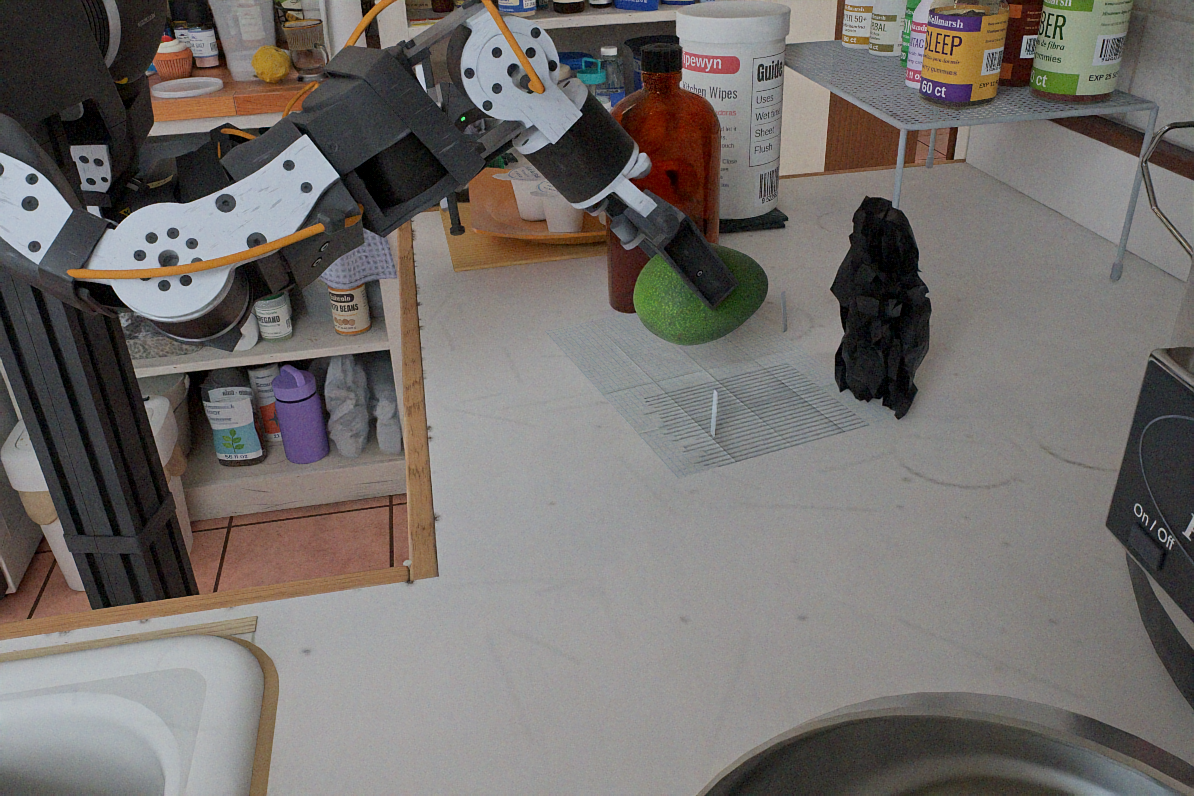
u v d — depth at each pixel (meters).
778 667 0.484
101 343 0.745
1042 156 1.037
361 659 0.498
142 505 0.804
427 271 0.943
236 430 2.138
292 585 0.549
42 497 1.823
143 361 2.004
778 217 1.008
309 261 0.538
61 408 0.740
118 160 0.846
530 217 0.998
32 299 0.697
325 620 0.524
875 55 1.002
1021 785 0.134
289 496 2.172
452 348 0.799
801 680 0.476
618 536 0.578
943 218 1.021
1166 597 0.436
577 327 0.824
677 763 0.436
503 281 0.916
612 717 0.460
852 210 1.052
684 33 0.937
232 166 0.512
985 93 0.797
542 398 0.723
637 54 2.243
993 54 0.783
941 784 0.139
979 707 0.109
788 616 0.515
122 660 0.488
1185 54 0.856
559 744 0.447
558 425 0.689
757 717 0.457
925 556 0.553
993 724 0.106
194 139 2.264
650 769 0.434
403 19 1.861
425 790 0.428
